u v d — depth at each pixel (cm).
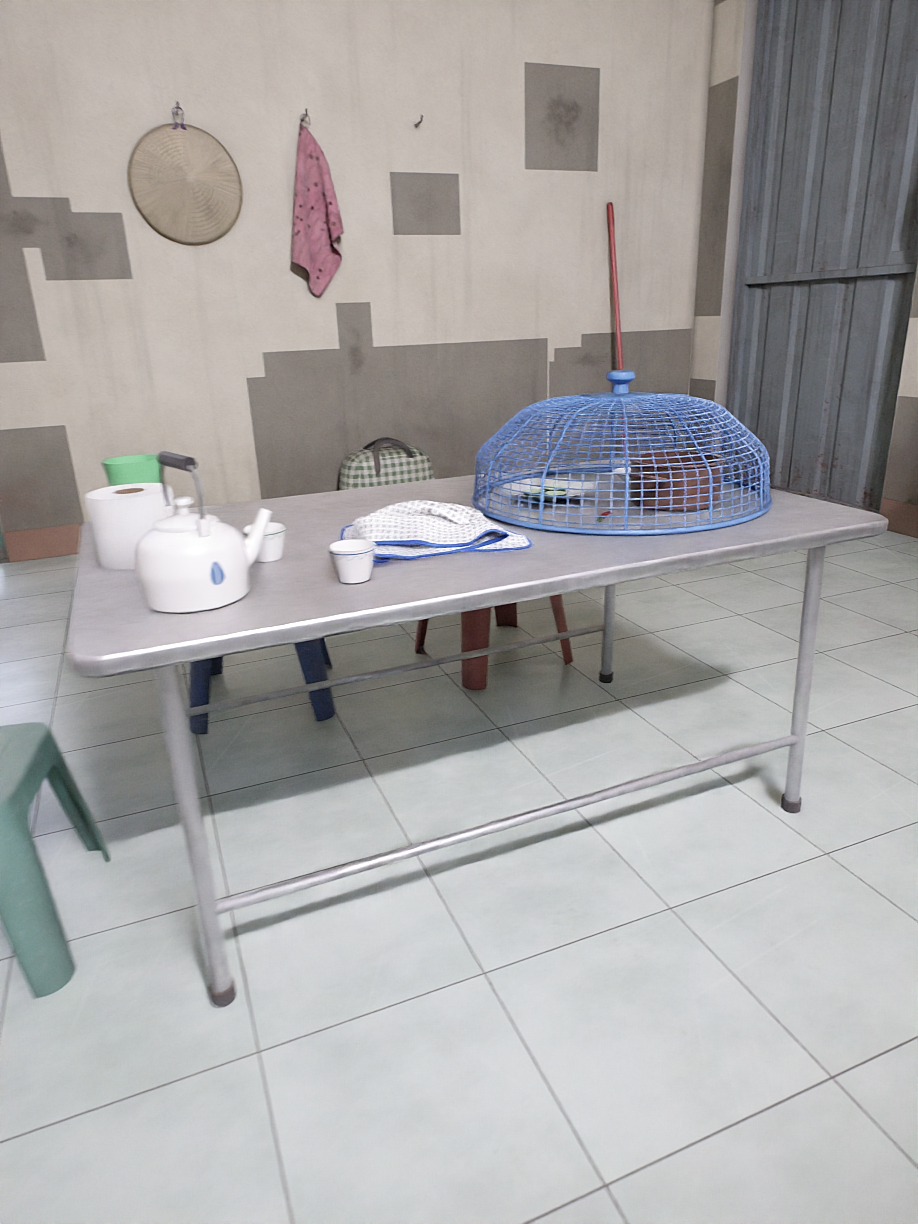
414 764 156.0
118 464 121.2
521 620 227.4
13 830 101.2
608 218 350.6
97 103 271.0
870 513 122.1
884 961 105.3
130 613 91.3
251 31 281.3
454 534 112.8
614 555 106.0
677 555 105.0
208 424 316.3
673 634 213.6
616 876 123.0
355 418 337.7
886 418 306.6
